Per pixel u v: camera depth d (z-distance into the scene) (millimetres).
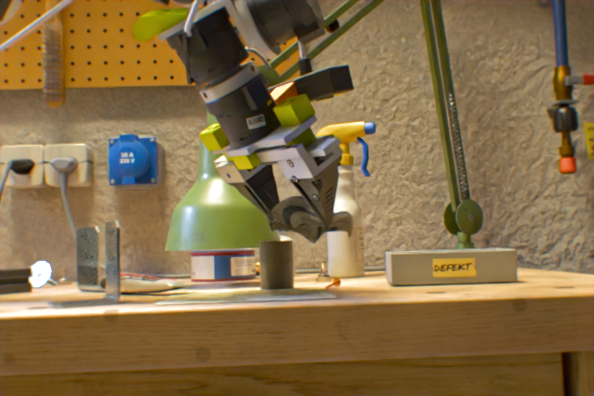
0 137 1152
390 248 1171
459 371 673
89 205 1152
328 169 649
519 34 1204
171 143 1164
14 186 1107
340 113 1181
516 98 1197
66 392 654
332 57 1186
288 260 778
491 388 673
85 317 605
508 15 1205
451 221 1114
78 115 1160
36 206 1148
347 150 1007
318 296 661
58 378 655
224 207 847
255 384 663
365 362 669
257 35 631
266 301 639
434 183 1181
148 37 660
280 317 612
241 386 662
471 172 1185
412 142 1184
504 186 1187
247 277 1009
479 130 1190
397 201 1176
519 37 1204
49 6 1122
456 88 1193
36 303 714
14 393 652
